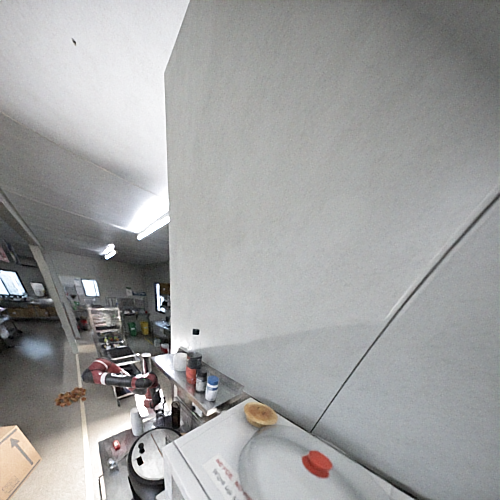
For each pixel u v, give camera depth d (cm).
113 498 84.5
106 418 246.4
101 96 79.9
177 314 106.6
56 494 158.2
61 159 118.2
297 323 48.8
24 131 103.6
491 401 30.1
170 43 64.0
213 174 60.8
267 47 43.6
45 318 829.3
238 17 47.6
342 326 41.0
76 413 253.1
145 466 72.0
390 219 32.9
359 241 36.1
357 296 37.9
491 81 26.8
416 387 34.9
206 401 67.0
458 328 30.3
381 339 36.5
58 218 221.2
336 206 37.8
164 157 105.2
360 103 34.0
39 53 72.0
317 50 37.5
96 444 206.1
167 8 58.6
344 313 40.1
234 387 77.9
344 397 44.2
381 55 32.2
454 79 28.3
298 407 54.9
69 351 477.3
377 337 37.0
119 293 597.3
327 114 37.2
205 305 81.1
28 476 171.6
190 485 33.1
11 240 403.4
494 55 26.7
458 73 28.1
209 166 61.5
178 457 38.3
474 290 28.8
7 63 77.2
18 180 151.1
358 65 34.0
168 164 79.3
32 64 75.4
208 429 46.4
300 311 47.4
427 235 30.6
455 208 28.8
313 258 42.5
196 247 76.5
